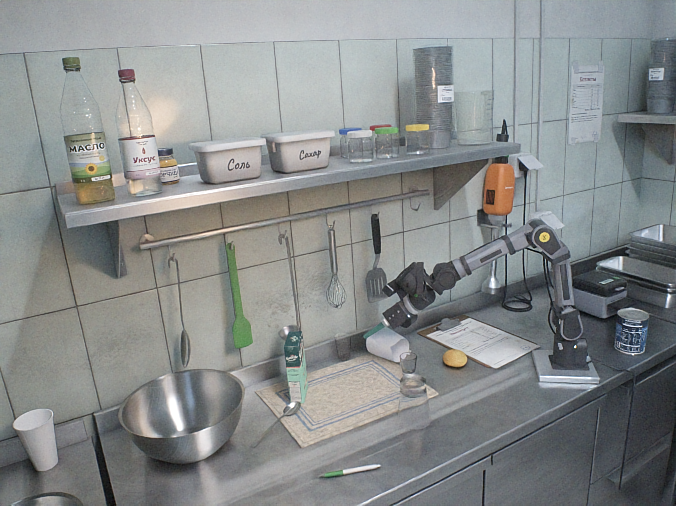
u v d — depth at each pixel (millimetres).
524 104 1898
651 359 1545
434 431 1293
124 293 1354
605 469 1606
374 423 1344
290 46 1425
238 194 1153
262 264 1529
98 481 1195
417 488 1154
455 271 1441
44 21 1135
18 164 1173
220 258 1462
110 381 1386
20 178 1181
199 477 1191
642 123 2061
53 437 1244
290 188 1210
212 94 1352
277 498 1112
